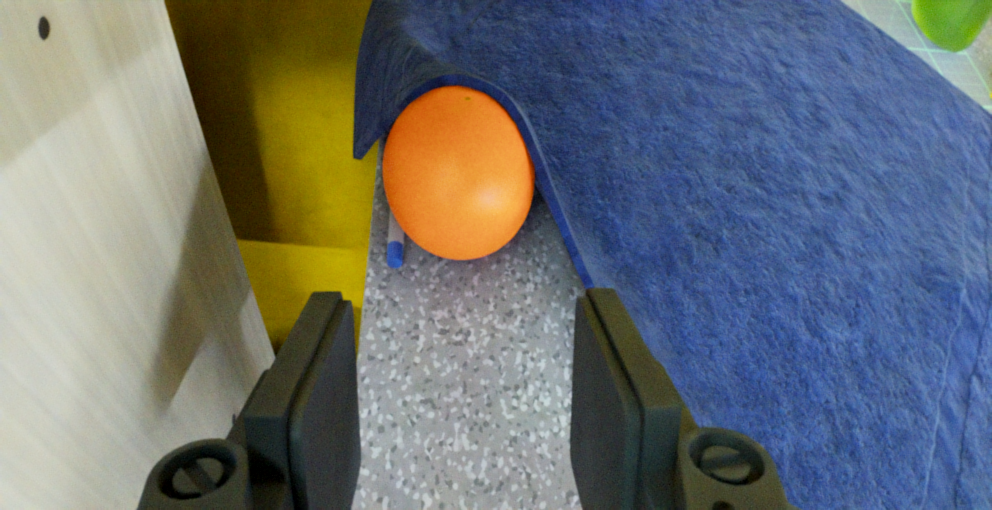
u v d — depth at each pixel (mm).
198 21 534
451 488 244
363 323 272
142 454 318
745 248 319
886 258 332
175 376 363
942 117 403
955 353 308
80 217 248
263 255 800
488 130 251
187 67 571
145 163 310
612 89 360
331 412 93
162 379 344
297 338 92
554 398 269
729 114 366
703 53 389
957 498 268
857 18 440
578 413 111
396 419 254
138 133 300
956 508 265
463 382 266
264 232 764
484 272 294
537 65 361
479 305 285
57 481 234
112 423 283
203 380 414
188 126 367
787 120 372
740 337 294
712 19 408
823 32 423
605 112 350
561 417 265
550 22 378
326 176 691
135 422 309
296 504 78
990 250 349
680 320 292
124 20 276
